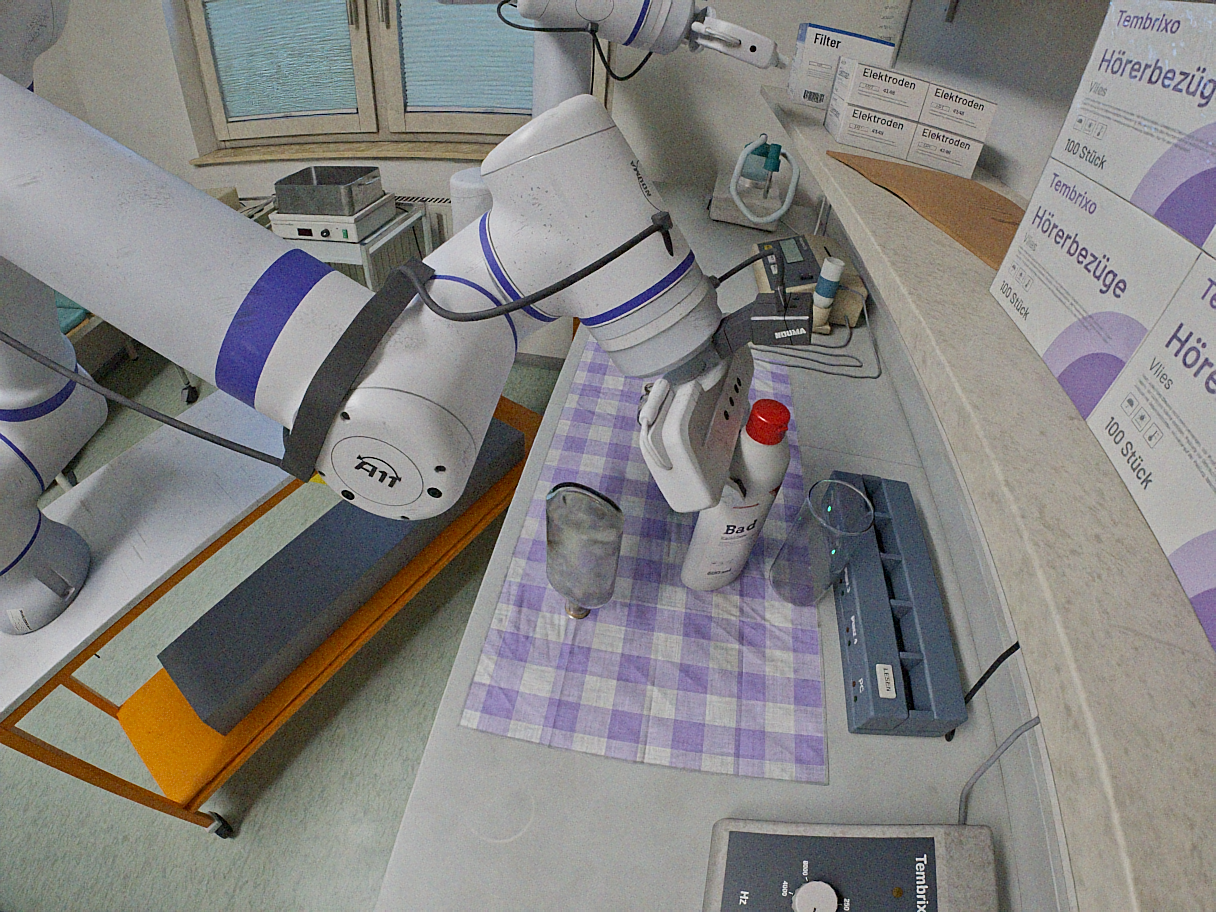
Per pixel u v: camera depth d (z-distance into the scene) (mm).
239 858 970
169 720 985
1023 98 548
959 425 203
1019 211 457
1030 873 356
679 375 440
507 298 372
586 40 986
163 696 1021
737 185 1411
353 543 1276
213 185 1910
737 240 1318
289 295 256
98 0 1326
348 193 1446
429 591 1558
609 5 496
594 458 724
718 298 1076
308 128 1804
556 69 997
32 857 831
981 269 319
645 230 326
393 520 1338
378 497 304
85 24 1389
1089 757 102
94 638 598
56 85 1479
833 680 522
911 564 560
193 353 250
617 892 375
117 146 225
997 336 248
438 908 353
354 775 1161
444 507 307
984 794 430
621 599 578
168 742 950
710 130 1575
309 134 1842
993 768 448
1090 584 137
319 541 1269
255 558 1567
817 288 951
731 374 465
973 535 608
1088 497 166
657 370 393
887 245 321
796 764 458
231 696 968
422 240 1899
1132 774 95
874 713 438
